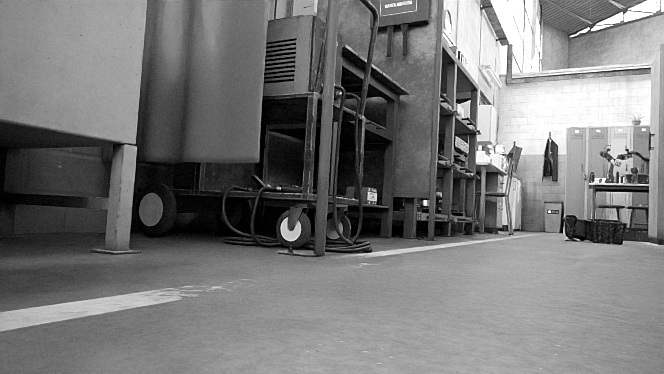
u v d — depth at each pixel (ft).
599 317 2.184
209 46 5.263
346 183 9.907
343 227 5.976
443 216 11.310
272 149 9.246
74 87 3.395
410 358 1.382
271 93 5.656
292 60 5.556
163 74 5.507
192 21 5.376
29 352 1.247
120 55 3.720
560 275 3.955
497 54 30.686
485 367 1.336
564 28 63.338
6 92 3.002
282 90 5.586
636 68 27.539
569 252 7.589
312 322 1.766
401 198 9.954
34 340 1.353
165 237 5.857
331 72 4.497
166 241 5.234
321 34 5.577
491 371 1.303
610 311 2.359
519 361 1.413
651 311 2.427
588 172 27.024
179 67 5.552
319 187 4.441
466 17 23.031
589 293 2.965
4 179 4.509
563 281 3.535
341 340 1.537
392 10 9.533
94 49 3.525
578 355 1.516
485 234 15.815
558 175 29.344
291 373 1.197
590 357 1.500
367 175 9.700
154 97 5.479
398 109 9.498
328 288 2.586
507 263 4.847
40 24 3.177
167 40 5.535
